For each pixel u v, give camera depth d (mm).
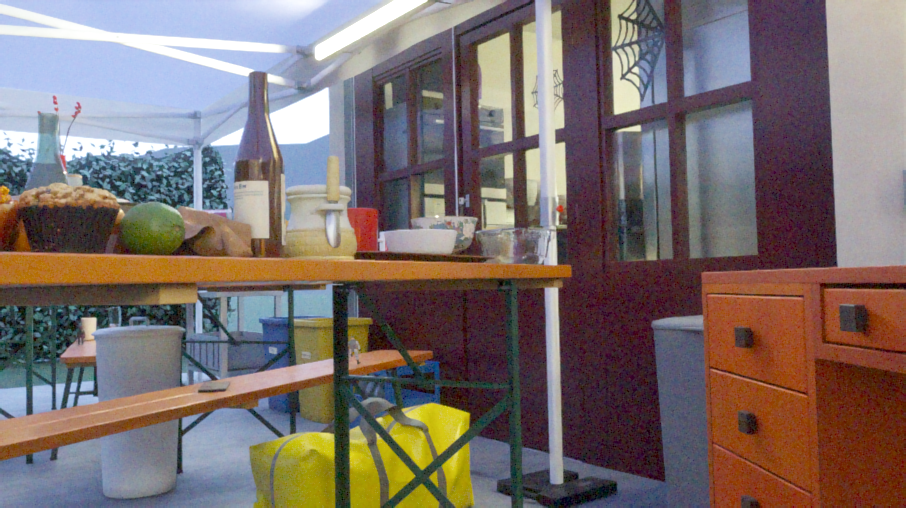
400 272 1127
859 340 903
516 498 1483
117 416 1597
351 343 2520
